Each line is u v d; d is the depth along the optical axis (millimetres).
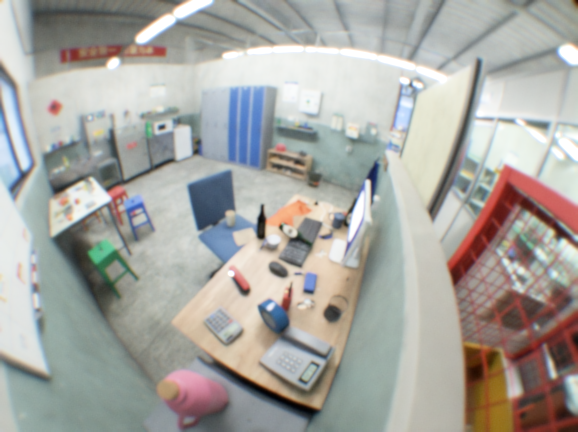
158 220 2182
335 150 3359
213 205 1458
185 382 264
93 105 1792
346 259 777
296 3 2907
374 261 802
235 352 550
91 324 619
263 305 606
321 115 3109
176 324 587
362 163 3249
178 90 3473
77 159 1915
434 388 140
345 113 2900
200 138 4642
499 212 237
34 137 843
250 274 864
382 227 891
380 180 1562
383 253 694
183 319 614
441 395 127
